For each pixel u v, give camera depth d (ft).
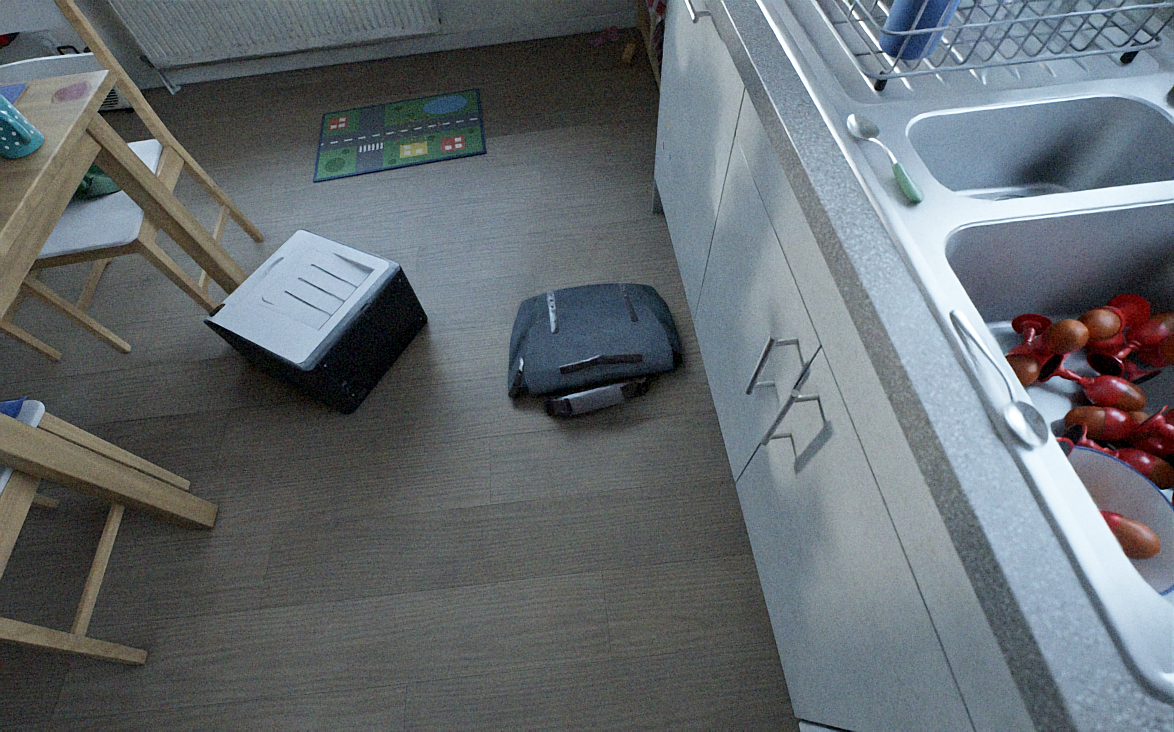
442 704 3.680
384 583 4.127
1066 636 1.103
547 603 3.971
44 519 4.597
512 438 4.690
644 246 5.757
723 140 3.175
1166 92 1.968
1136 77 2.025
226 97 7.882
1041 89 2.025
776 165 2.450
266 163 6.982
